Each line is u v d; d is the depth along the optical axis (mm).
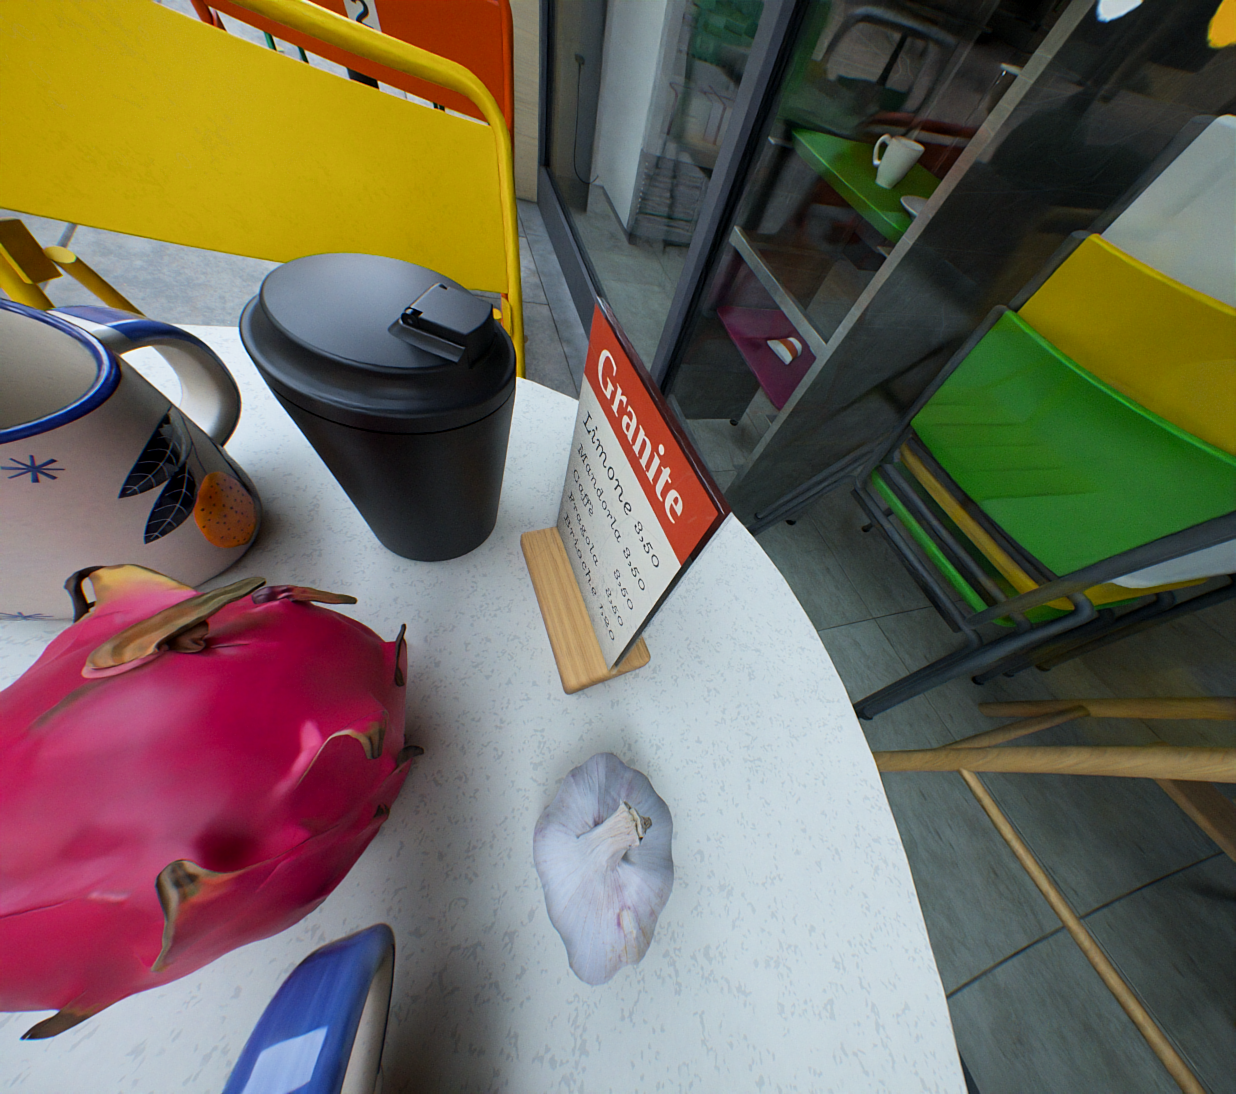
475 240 539
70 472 157
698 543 131
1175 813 1167
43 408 203
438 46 785
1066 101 583
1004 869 978
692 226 2266
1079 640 992
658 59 1791
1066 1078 833
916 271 706
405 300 164
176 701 121
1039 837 1038
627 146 2112
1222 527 489
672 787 216
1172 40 577
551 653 237
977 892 938
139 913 113
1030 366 588
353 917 170
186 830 115
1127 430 522
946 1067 194
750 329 1186
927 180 962
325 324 147
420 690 212
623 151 2159
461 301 160
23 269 445
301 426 164
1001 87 2334
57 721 117
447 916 175
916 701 1148
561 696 226
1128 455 526
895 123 988
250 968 161
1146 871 1066
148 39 410
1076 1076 839
